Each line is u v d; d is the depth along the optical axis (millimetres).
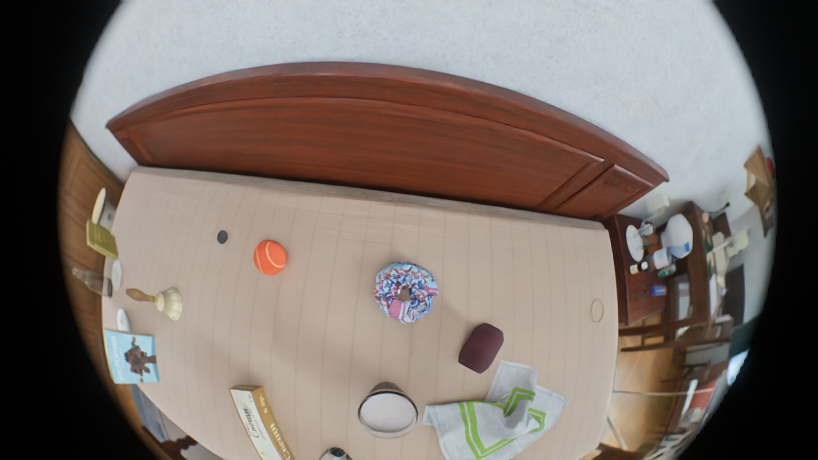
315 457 203
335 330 339
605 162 338
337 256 396
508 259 441
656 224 689
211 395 203
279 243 385
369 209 444
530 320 390
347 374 307
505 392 317
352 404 281
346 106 289
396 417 227
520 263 441
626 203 453
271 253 321
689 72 112
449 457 241
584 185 422
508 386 324
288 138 361
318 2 181
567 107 302
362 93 276
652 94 204
